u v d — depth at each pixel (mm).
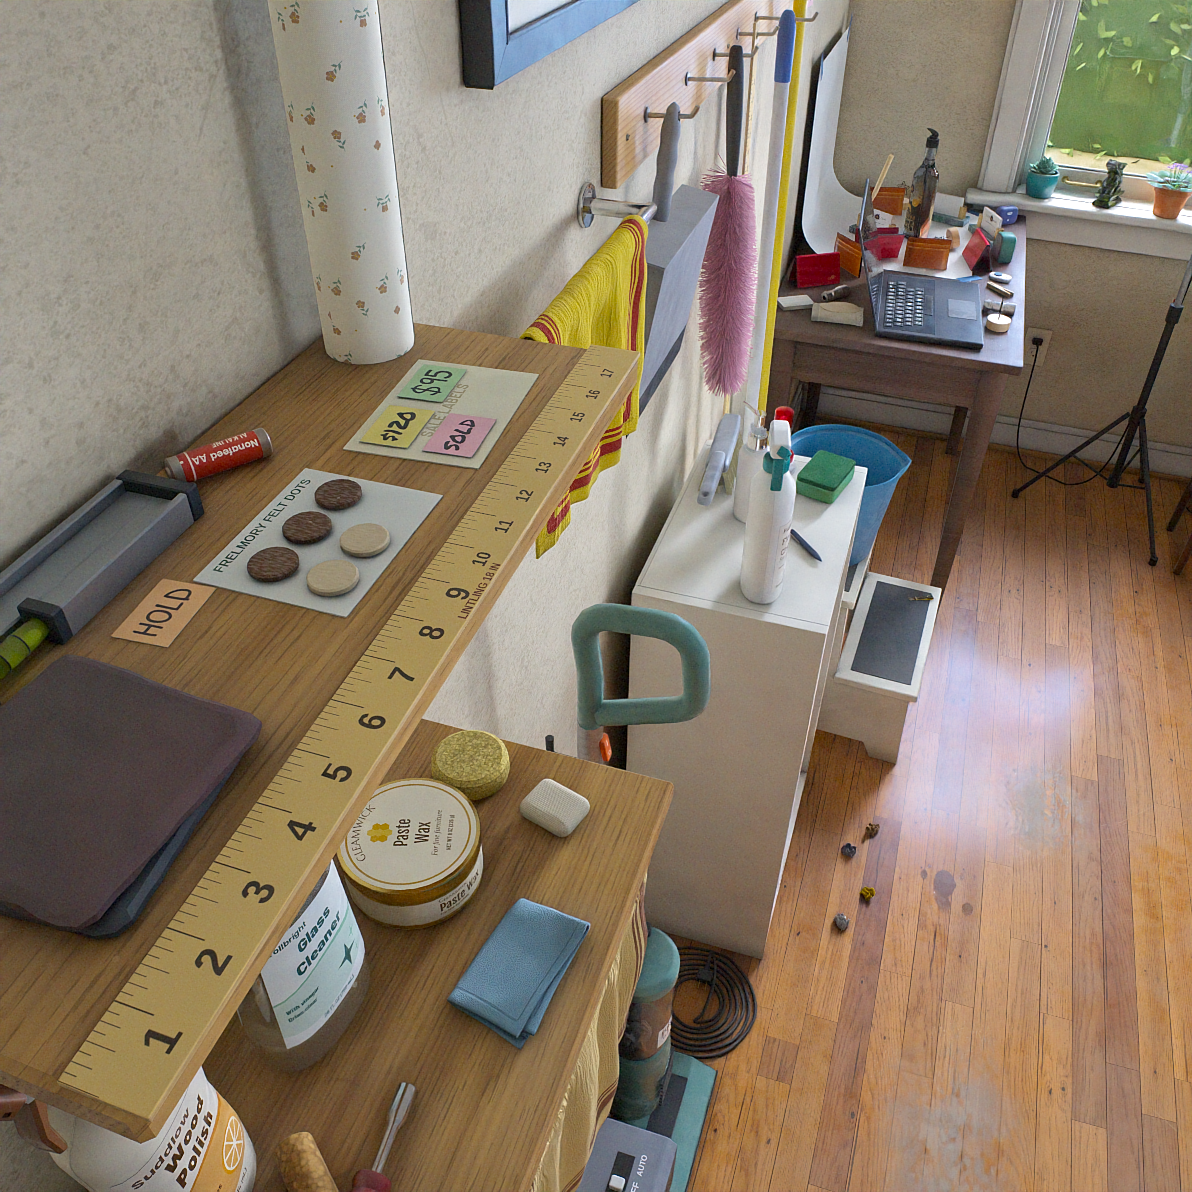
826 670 1962
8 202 389
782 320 2254
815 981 1859
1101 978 1859
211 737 352
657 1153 1214
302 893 334
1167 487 3104
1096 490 3086
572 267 1030
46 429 433
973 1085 1709
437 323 770
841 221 2709
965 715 2369
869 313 2287
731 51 1308
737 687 1489
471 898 738
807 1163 1614
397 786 754
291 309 587
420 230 713
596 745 1084
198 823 341
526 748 848
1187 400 2992
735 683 1486
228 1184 542
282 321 581
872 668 2170
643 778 824
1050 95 2701
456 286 787
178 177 476
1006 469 3169
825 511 1595
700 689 983
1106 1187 1579
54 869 310
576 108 947
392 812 736
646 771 1667
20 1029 284
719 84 1386
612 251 906
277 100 533
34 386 422
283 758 363
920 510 2996
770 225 1693
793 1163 1614
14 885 305
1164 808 2161
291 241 573
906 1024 1794
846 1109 1680
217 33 478
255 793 351
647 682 1541
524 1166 597
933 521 2955
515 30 742
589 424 534
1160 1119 1659
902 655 2201
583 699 1042
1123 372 3005
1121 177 2710
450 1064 644
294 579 439
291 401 557
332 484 486
